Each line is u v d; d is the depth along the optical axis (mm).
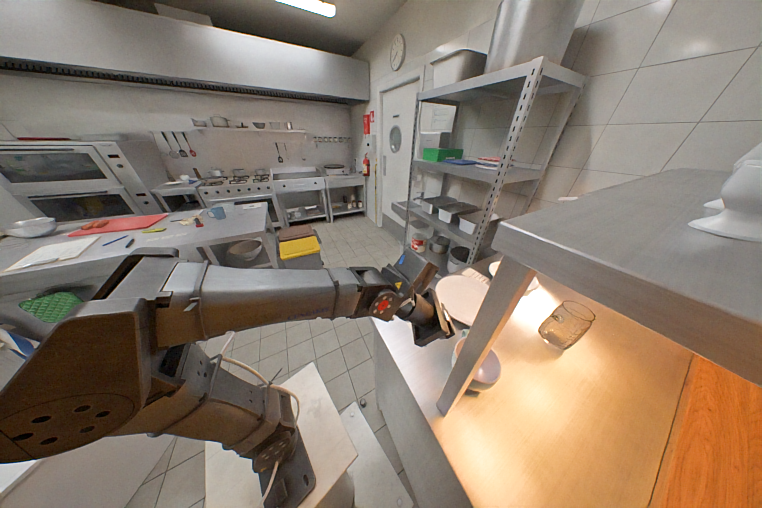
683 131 702
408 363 530
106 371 114
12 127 1997
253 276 180
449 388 376
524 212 1208
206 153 2802
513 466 366
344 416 1120
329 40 2442
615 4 765
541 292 789
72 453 675
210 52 1811
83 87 2080
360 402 1170
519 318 671
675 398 470
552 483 349
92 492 734
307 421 389
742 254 146
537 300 749
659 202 269
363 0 1710
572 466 368
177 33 1674
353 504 853
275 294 175
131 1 1797
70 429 118
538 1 702
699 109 667
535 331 627
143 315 117
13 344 1001
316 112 3221
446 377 501
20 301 986
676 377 512
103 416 125
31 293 986
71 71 1972
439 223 1411
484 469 362
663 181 420
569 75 787
